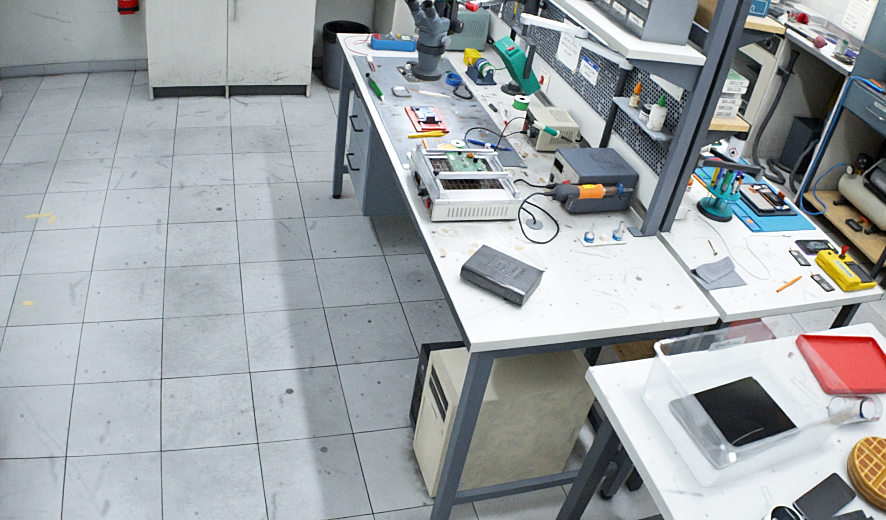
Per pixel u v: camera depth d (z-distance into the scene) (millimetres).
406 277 2798
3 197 2795
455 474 1712
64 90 3700
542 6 2272
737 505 1128
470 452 1878
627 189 1815
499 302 1520
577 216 1863
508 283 1510
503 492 1855
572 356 1933
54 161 3087
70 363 2137
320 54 4357
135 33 3896
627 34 1550
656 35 1530
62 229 2691
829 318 3027
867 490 1145
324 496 1927
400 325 2565
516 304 1523
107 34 3840
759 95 4138
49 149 3167
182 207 2945
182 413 2072
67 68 3869
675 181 1742
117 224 2776
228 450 1995
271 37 3694
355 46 2644
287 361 2329
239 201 3048
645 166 1843
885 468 1186
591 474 1471
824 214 3676
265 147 3468
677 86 1686
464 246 1669
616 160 1896
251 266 2701
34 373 2069
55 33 3720
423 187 1772
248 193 3110
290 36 3724
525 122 2193
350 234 2976
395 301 2670
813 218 3829
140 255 2642
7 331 2186
